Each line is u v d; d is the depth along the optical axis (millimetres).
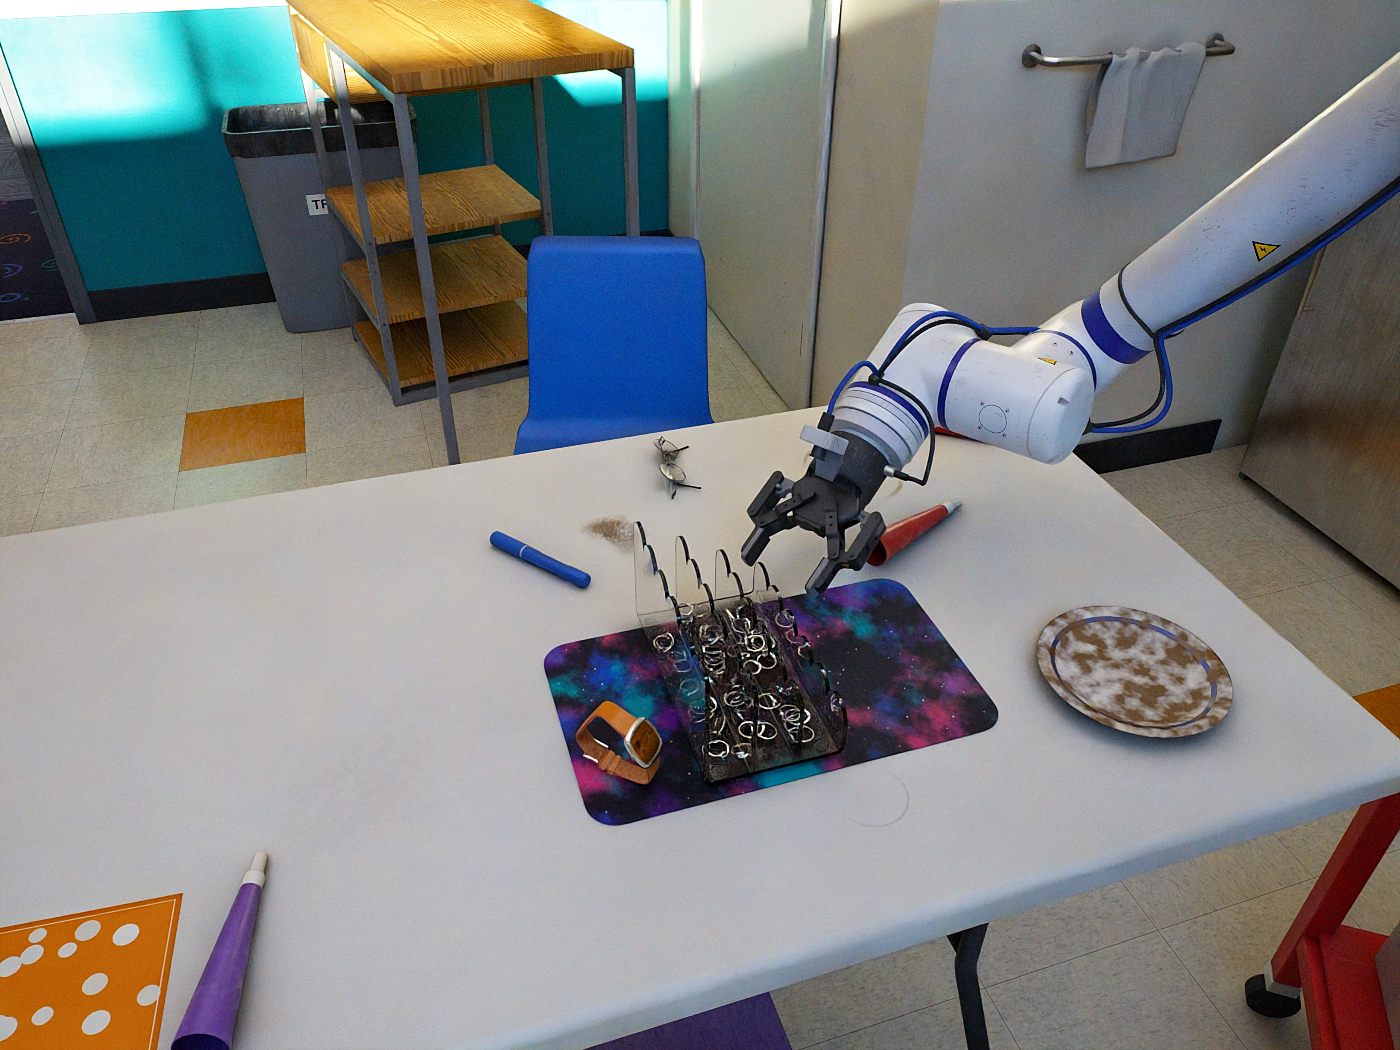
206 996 713
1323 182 885
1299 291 2541
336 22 2317
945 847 859
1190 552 2408
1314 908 1366
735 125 2922
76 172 3071
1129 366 1109
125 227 3195
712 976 767
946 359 1075
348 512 1229
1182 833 875
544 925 797
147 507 2503
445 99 3280
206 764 920
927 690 1002
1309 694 1006
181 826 866
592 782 907
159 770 913
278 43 3050
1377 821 1251
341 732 952
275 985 755
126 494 2546
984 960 1578
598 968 769
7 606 1087
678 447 1355
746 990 782
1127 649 1048
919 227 2103
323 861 840
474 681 1007
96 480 2593
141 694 987
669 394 1917
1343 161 868
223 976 729
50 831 860
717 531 1208
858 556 1042
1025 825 877
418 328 3161
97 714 966
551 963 771
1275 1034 1490
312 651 1038
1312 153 885
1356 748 951
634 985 758
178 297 3355
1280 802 902
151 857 841
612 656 1035
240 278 3383
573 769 920
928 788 908
